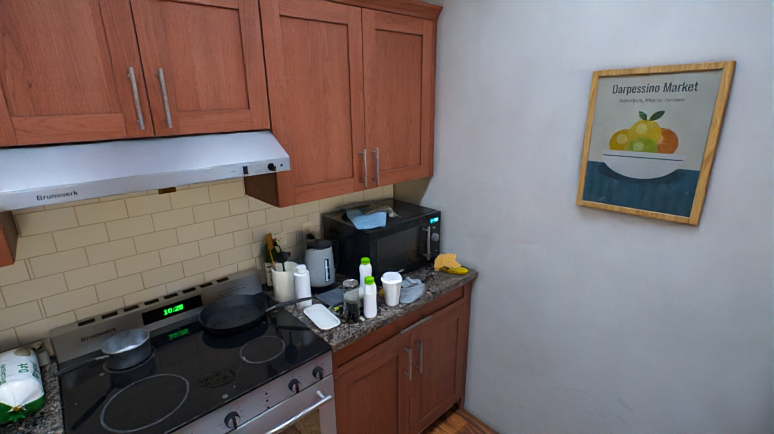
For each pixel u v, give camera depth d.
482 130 1.769
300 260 1.975
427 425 2.009
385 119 1.753
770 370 1.180
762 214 1.121
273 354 1.339
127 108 1.086
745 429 1.258
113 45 1.036
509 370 1.940
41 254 1.273
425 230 1.918
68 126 1.009
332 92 1.535
